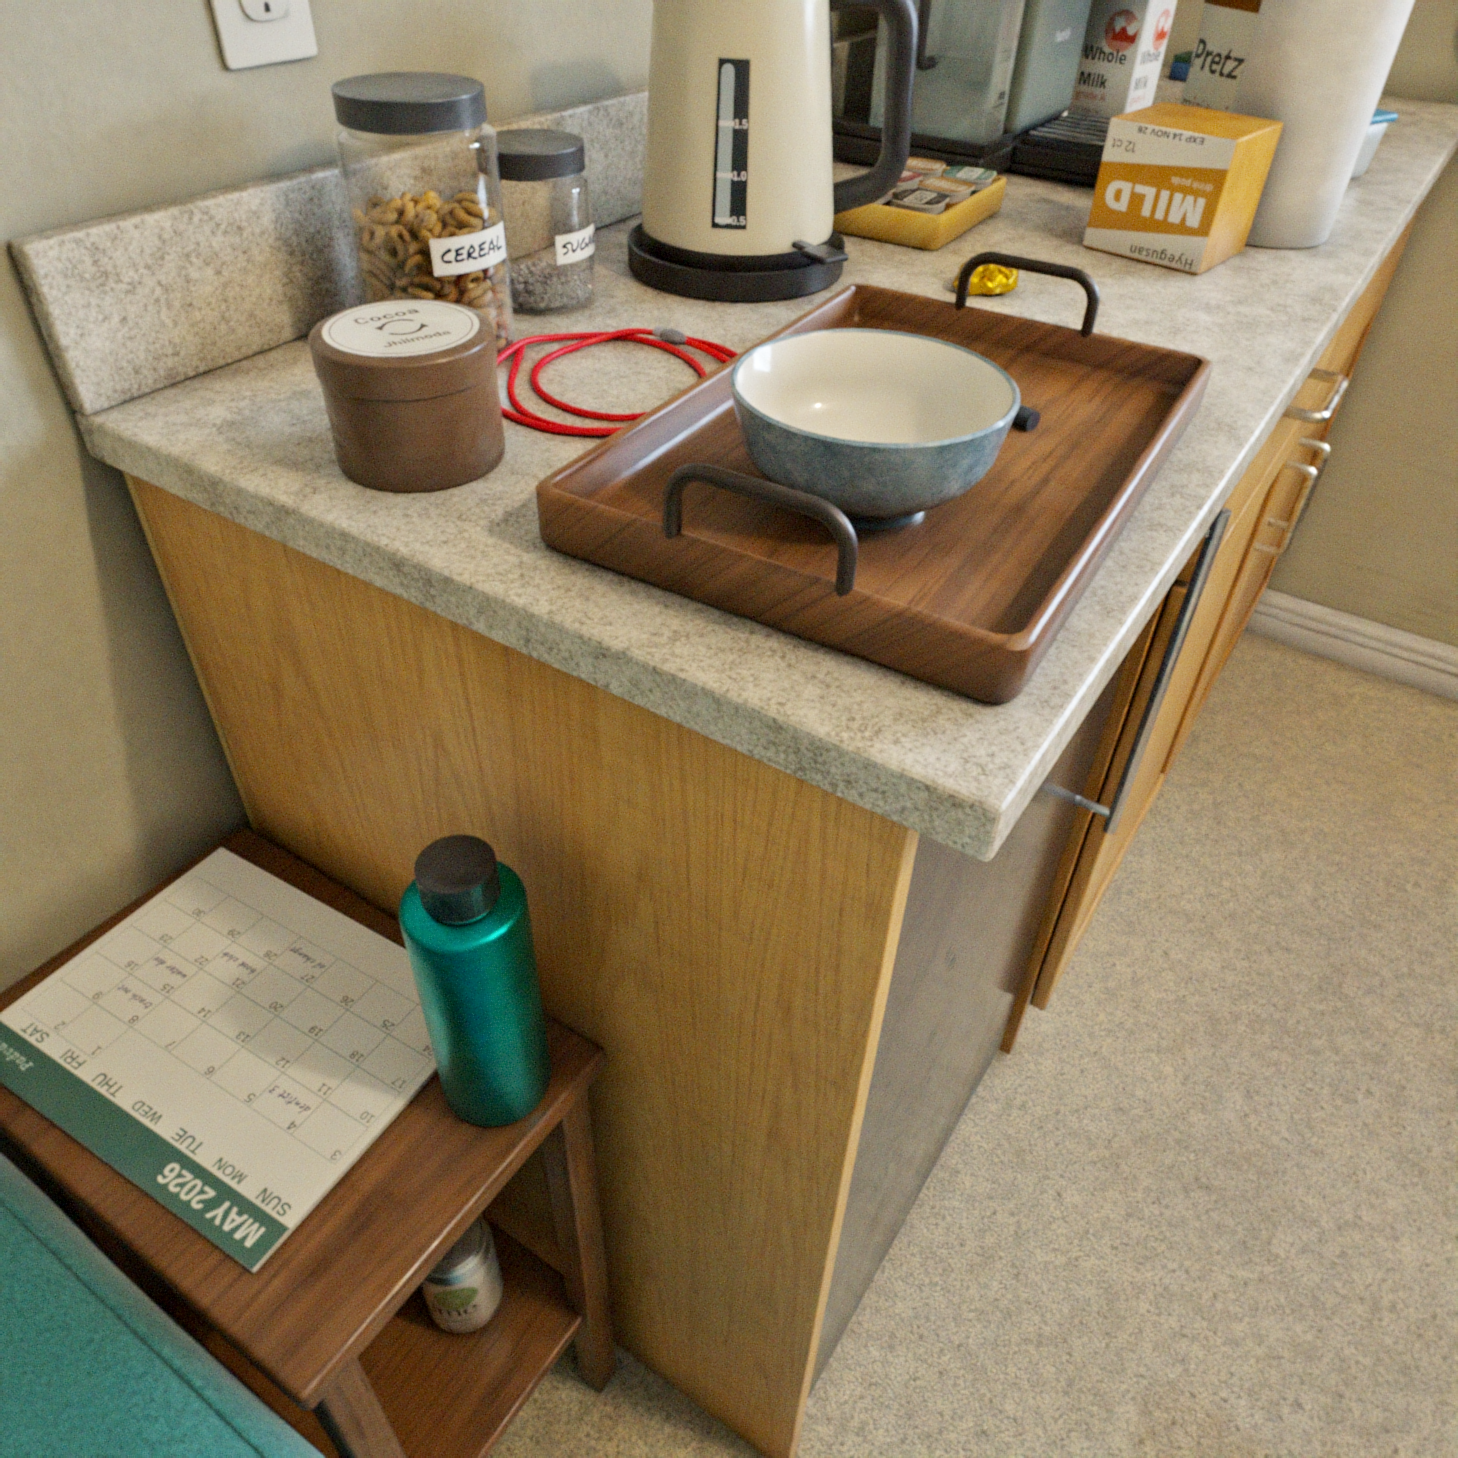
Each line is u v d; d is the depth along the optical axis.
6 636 0.695
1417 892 1.627
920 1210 1.236
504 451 0.642
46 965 0.781
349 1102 0.701
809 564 0.545
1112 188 0.947
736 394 0.543
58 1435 0.525
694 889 0.593
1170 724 1.392
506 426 0.675
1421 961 1.528
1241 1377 1.113
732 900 0.578
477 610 0.549
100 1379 0.545
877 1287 1.170
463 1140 0.688
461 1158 0.679
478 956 0.586
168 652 0.799
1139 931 1.555
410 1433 0.900
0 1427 0.527
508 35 0.848
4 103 0.587
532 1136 0.694
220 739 0.847
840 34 1.233
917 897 0.595
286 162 0.734
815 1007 0.589
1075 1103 1.344
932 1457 1.051
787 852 0.530
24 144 0.602
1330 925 1.573
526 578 0.544
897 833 0.480
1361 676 2.038
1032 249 0.981
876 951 0.533
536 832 0.654
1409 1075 1.388
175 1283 0.619
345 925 0.810
